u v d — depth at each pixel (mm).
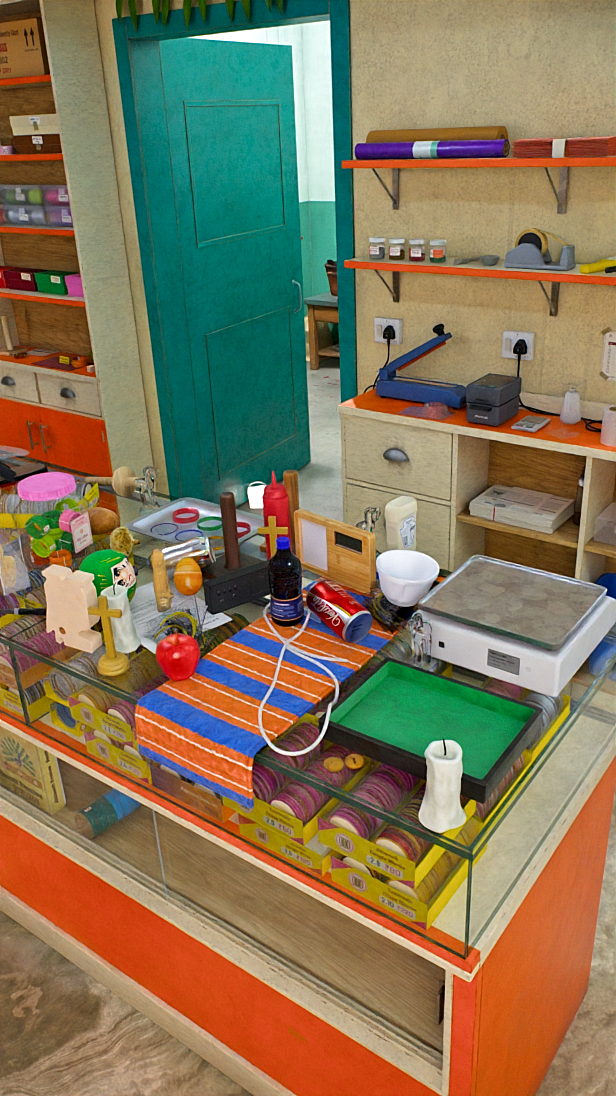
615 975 2028
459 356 3003
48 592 1551
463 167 2546
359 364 3257
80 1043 1931
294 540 1893
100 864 1896
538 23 2470
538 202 2654
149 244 3635
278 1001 1631
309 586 1743
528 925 1439
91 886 1922
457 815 1137
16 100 3779
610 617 1513
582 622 1429
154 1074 1861
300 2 2850
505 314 2849
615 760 1685
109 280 3704
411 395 3027
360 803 1193
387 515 1736
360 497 3167
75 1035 1948
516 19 2500
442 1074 1407
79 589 1507
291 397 4806
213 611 1658
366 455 3080
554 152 2398
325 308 6741
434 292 2969
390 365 3058
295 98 6738
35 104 3721
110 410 3869
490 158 2509
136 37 3284
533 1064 1709
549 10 2441
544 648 1365
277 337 4578
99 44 3414
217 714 1377
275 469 4808
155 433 4071
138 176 3532
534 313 2791
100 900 1921
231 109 3921
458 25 2599
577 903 1700
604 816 1719
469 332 2948
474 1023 1315
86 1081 1853
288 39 6531
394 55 2746
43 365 3983
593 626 1439
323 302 6696
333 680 1448
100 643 1577
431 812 1135
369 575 1678
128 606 1538
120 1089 1835
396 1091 1510
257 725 1348
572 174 2567
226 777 1329
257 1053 1757
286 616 1588
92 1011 1999
